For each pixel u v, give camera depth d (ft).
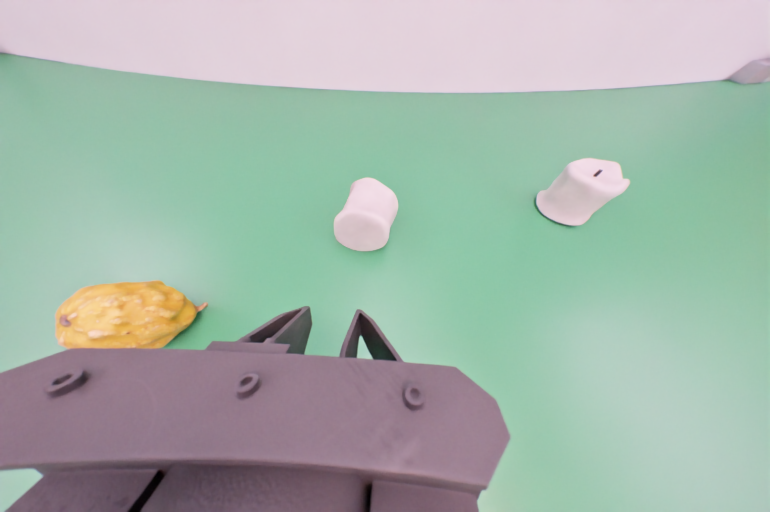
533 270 1.016
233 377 0.181
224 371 0.185
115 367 0.191
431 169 1.420
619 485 0.647
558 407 0.729
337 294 0.901
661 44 2.007
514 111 1.926
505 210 1.234
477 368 0.774
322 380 0.178
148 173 1.250
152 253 0.971
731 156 1.583
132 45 1.779
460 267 1.005
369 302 0.888
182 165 1.306
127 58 1.834
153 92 1.745
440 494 0.205
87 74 1.800
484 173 1.420
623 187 1.014
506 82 2.076
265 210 1.145
